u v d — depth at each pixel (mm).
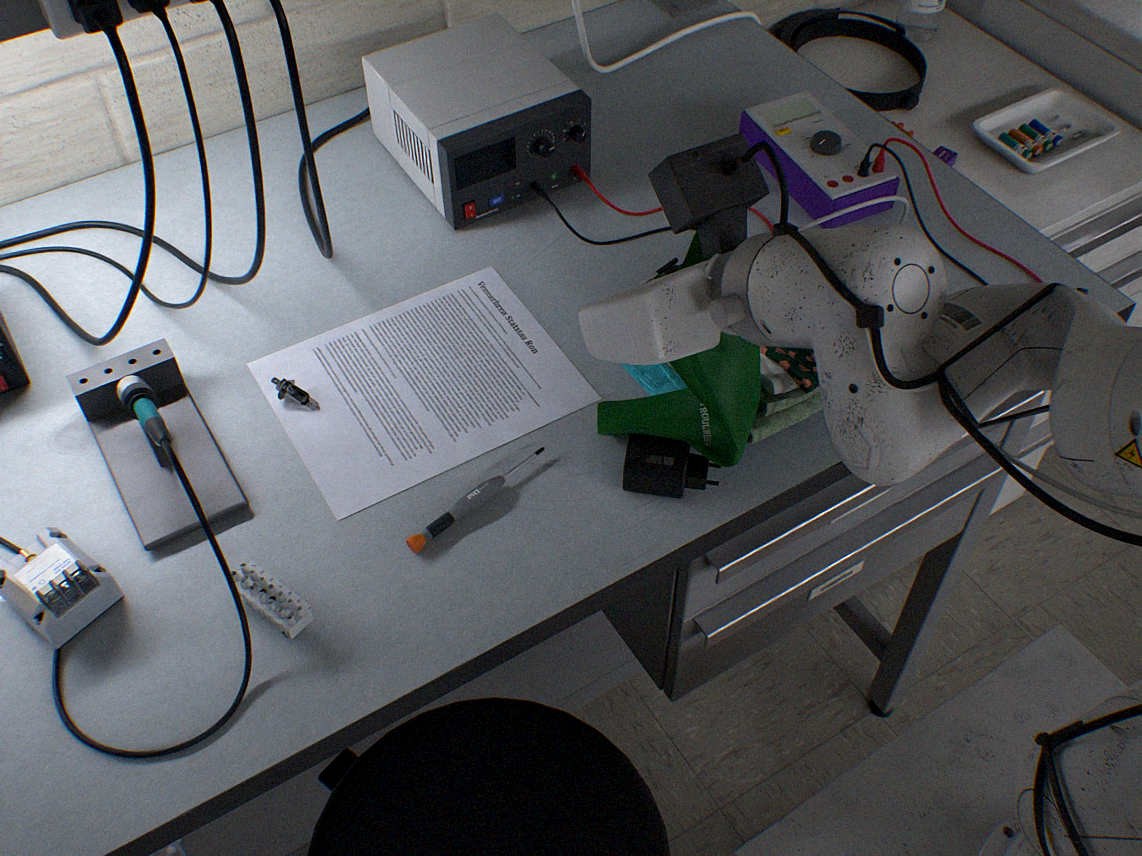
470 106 1183
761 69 1411
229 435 1034
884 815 940
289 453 1020
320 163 1293
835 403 691
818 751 1782
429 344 1106
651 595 1180
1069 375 560
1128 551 2020
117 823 804
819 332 681
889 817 939
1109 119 1538
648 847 1051
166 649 893
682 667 1216
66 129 1230
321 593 925
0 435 1035
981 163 1513
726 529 975
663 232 1212
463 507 963
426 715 1139
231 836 1522
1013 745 979
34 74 1174
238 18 1251
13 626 907
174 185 1268
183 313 1136
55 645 884
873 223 1220
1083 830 627
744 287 732
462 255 1190
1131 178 1491
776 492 988
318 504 983
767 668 1875
